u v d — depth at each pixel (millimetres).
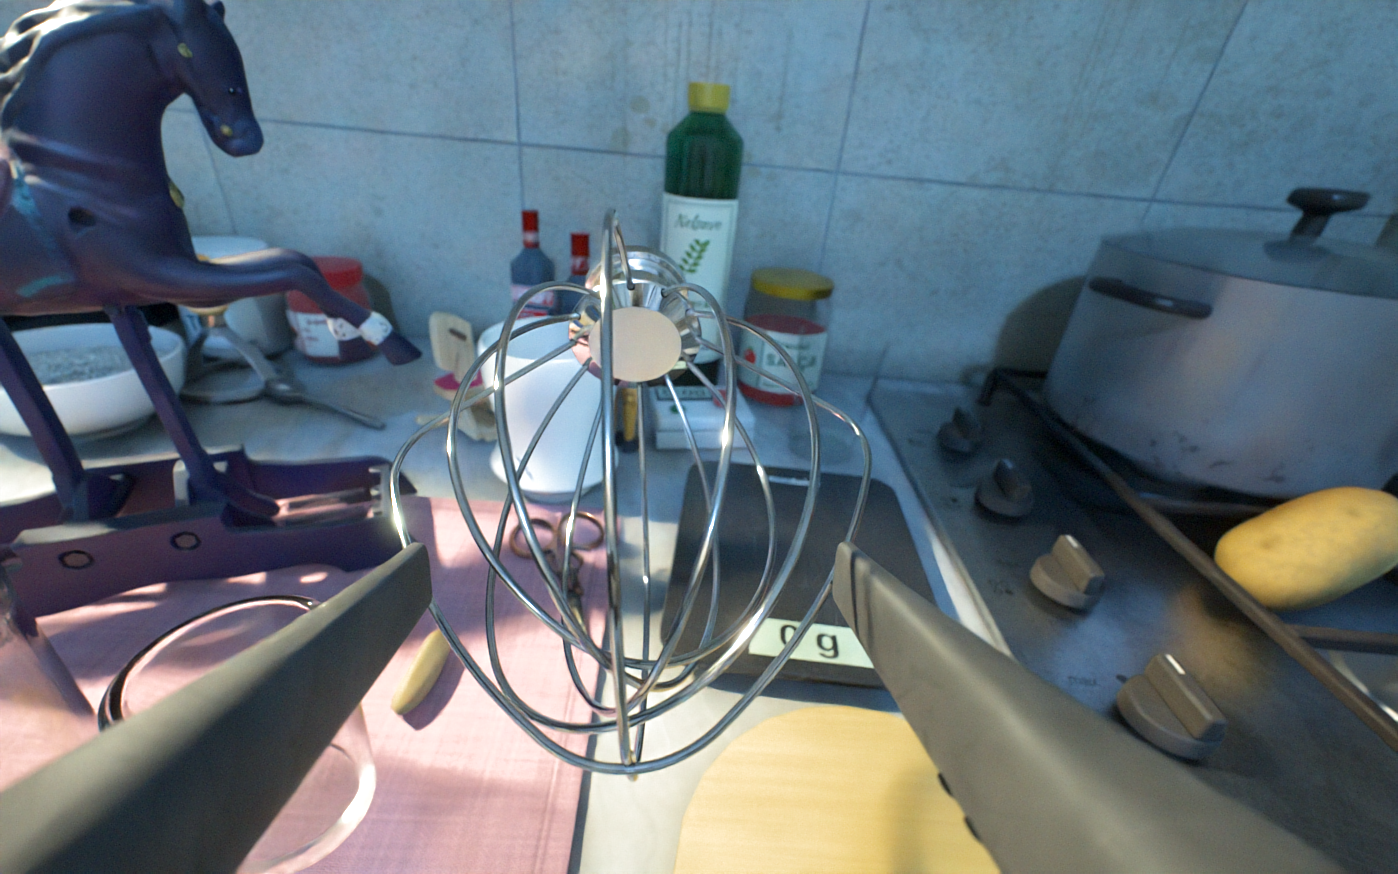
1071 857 53
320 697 77
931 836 221
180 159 568
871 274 599
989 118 525
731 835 216
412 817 220
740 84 519
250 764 64
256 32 514
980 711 68
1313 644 280
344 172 568
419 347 625
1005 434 537
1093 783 54
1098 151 536
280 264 262
